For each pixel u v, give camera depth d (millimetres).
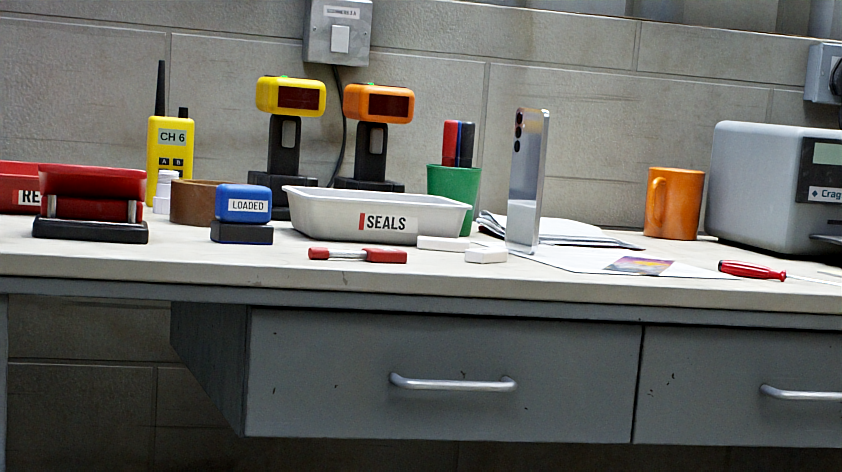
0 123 2161
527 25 2338
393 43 2288
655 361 1751
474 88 2336
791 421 1817
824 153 2130
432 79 2316
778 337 1788
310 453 2391
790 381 1805
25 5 2136
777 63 2463
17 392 2248
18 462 2271
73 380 2267
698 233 2490
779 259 2158
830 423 1832
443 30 2304
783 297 1754
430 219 1896
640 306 1713
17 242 1589
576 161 2406
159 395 2306
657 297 1711
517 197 1923
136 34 2185
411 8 2284
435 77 2316
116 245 1638
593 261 1888
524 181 1905
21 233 1674
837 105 2508
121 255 1555
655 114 2425
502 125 2361
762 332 1781
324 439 2392
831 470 2655
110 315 2261
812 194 2139
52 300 2233
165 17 2191
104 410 2289
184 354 2058
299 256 1683
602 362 1734
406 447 2432
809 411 1820
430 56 2307
